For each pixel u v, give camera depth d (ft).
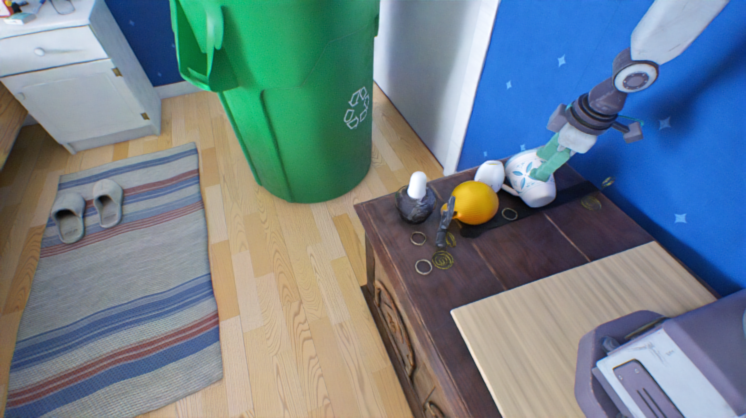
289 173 3.984
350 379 3.075
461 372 1.604
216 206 4.466
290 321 3.438
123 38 5.183
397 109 5.855
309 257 3.936
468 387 1.561
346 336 3.333
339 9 2.692
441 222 2.033
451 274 1.948
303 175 4.000
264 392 3.012
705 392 0.971
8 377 3.107
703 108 1.820
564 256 2.018
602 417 1.348
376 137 5.377
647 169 2.184
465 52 3.603
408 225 2.184
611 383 1.313
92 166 5.004
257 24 2.573
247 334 3.354
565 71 2.533
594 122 1.628
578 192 2.343
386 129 5.509
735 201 1.806
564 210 2.250
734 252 1.876
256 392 3.013
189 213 4.348
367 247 2.622
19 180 4.823
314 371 3.123
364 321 3.430
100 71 4.482
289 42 2.705
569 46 2.444
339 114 3.510
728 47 1.652
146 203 4.488
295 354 3.224
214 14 2.527
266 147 3.642
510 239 2.104
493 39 3.144
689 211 2.029
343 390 3.016
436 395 2.008
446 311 1.803
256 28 2.597
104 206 4.391
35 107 4.499
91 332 3.360
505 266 1.979
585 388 1.425
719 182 1.849
